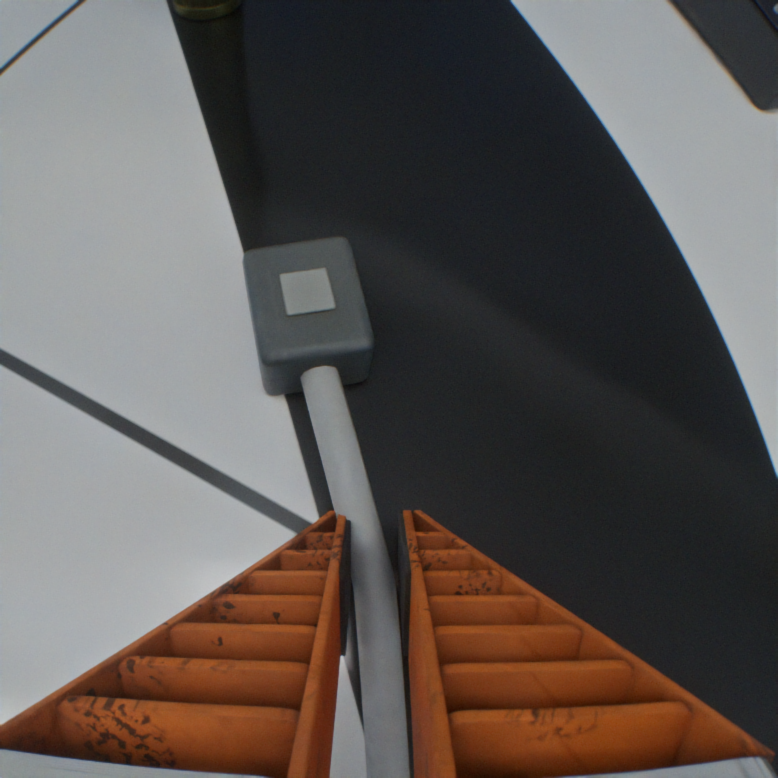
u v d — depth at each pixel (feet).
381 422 0.537
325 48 0.628
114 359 0.556
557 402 0.537
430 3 0.646
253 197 0.584
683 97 0.613
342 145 0.595
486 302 0.556
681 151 0.594
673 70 0.622
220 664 0.270
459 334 0.551
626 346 0.545
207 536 0.524
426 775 0.230
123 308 0.565
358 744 0.491
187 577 0.519
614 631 0.499
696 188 0.583
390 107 0.605
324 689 0.266
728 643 0.492
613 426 0.531
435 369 0.545
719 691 0.484
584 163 0.588
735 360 0.541
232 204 0.584
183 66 0.628
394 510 0.523
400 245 0.569
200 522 0.527
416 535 0.419
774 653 0.487
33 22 0.665
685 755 0.212
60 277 0.575
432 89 0.611
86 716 0.244
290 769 0.200
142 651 0.290
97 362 0.556
